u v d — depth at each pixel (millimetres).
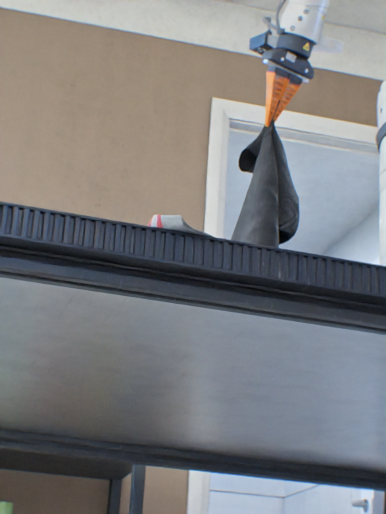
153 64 3484
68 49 3423
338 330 1584
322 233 5322
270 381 1896
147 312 1559
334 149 3606
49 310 1579
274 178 1815
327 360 1743
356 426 2204
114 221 1308
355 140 3575
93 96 3391
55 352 1801
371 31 3606
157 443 2516
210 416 2200
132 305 1532
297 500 5409
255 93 3545
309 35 1849
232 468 2598
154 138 3398
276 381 1893
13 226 1270
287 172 1849
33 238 1272
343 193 4858
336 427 2225
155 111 3430
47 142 3301
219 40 3563
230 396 2022
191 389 1989
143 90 3443
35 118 3317
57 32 3433
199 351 1739
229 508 5528
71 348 1771
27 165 3260
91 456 2510
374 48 3663
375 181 4717
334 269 1377
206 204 3350
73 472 2902
